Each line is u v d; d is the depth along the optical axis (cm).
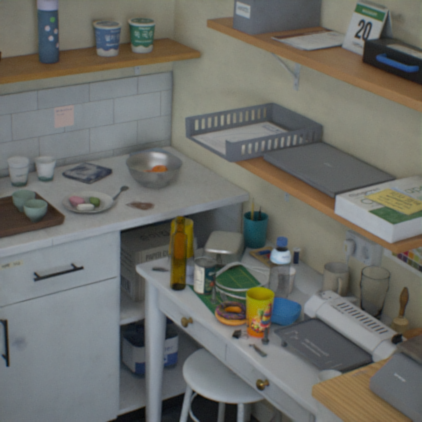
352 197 256.6
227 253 317.4
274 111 323.3
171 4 362.5
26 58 332.6
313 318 284.8
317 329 280.1
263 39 278.9
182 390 368.1
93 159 367.0
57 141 355.6
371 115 286.2
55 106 349.9
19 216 318.4
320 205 265.6
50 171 344.3
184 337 401.3
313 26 294.7
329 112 301.7
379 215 246.8
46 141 353.1
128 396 362.2
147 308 324.7
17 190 338.8
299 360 272.3
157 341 328.0
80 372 335.1
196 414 372.0
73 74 325.1
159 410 341.0
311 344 272.6
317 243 319.7
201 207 335.9
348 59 263.2
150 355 330.3
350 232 298.5
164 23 363.8
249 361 273.6
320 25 297.1
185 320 301.9
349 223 256.9
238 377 315.6
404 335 277.3
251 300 277.5
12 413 325.3
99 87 357.1
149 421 342.2
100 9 347.0
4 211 321.4
